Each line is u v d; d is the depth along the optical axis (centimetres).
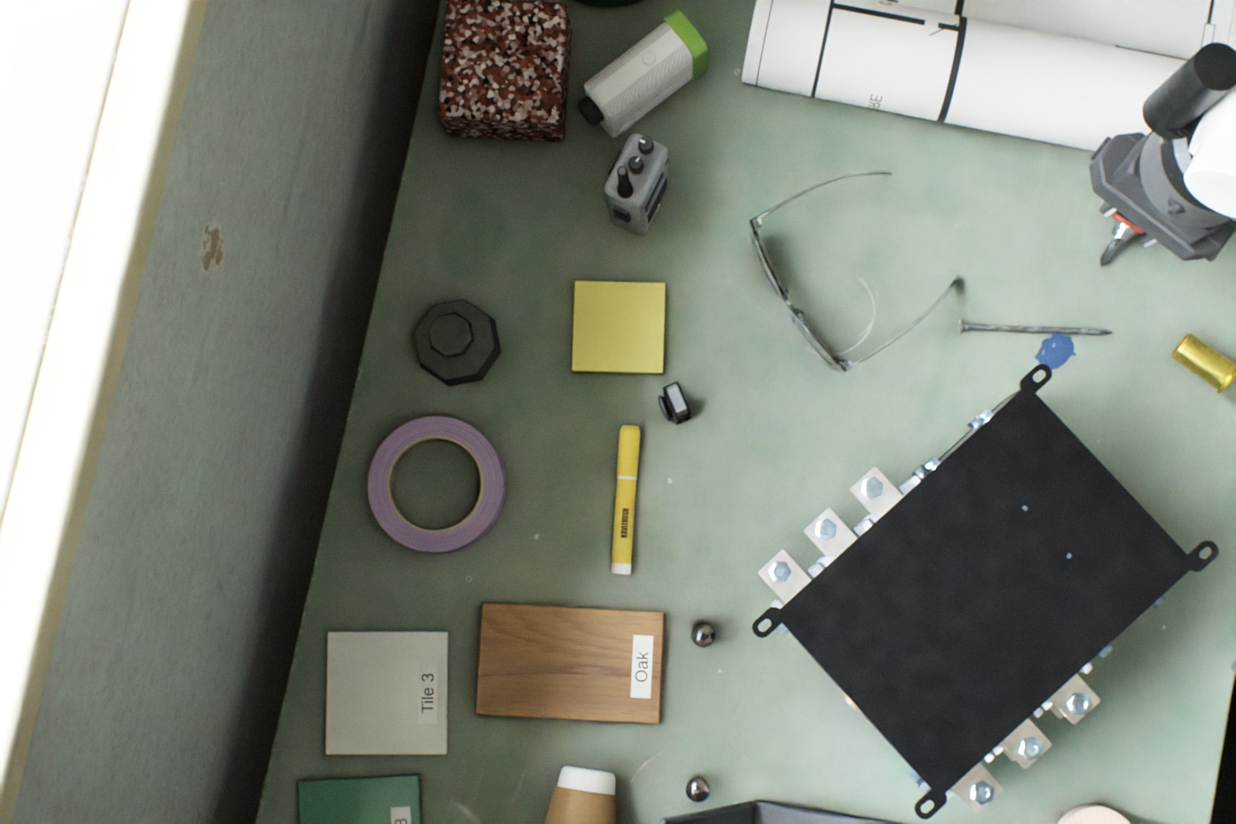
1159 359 143.4
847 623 130.6
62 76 91.0
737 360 144.8
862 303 144.9
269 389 135.0
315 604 143.9
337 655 142.5
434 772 142.0
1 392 89.2
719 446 144.0
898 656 130.1
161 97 90.7
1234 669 125.6
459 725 142.3
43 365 89.4
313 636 143.6
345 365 159.2
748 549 143.0
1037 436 131.1
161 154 91.3
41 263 89.9
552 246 146.5
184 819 135.6
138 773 121.2
